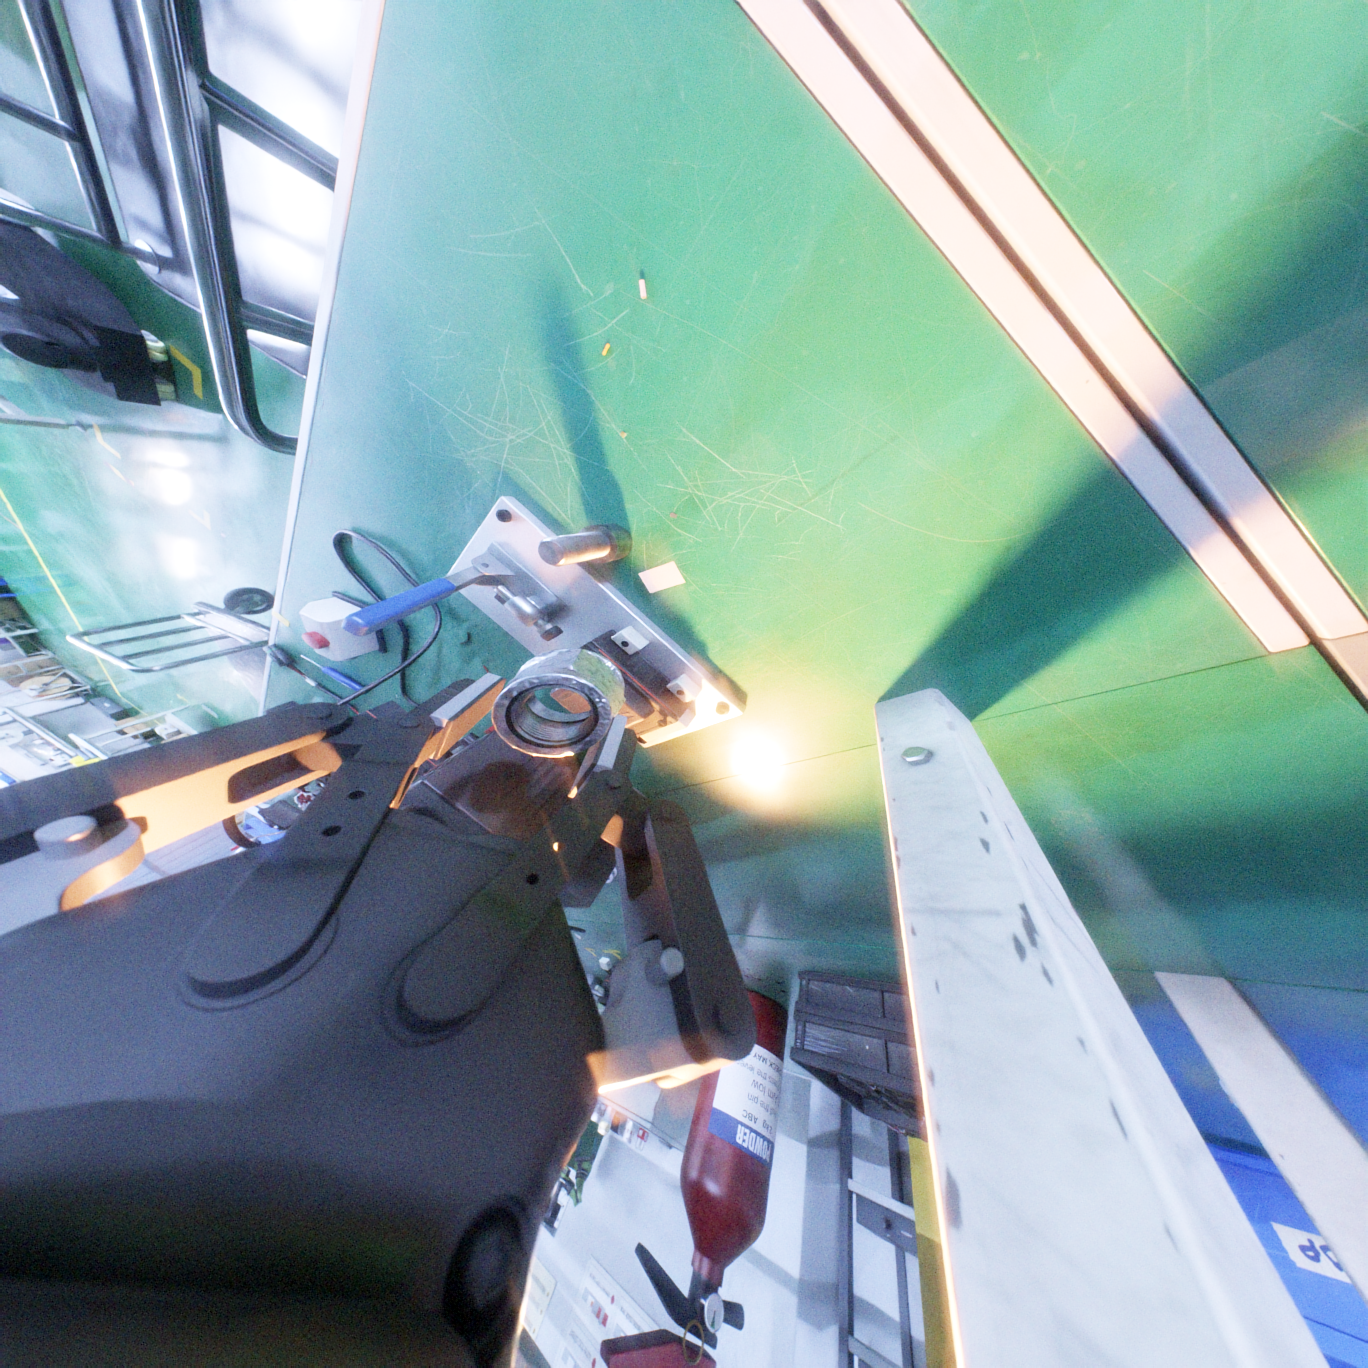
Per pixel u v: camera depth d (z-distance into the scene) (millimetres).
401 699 501
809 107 130
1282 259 114
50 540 2916
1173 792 211
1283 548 146
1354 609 148
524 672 142
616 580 269
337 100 556
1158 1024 318
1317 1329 296
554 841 79
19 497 2654
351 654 411
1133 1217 61
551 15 139
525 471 247
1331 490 134
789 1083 2052
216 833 6452
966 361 149
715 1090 520
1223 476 141
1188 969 276
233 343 409
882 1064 381
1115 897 264
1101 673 191
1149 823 226
